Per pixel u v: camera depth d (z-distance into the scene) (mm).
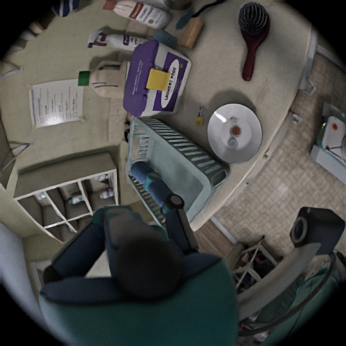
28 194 289
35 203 429
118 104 524
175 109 311
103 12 134
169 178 423
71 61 240
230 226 1276
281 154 728
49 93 263
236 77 175
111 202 790
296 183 651
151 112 269
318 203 474
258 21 58
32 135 300
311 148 498
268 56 105
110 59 345
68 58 221
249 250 919
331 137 255
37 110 261
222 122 225
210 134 242
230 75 182
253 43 104
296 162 630
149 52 168
